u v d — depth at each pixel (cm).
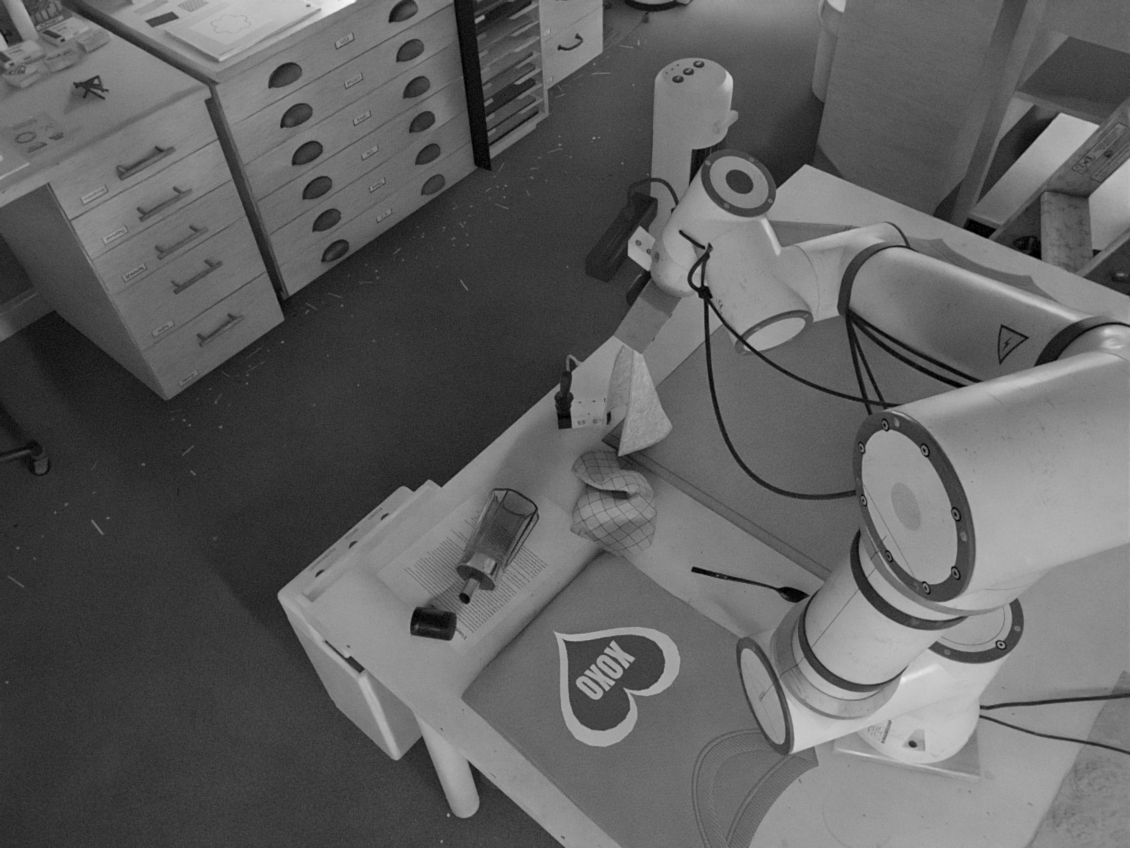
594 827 100.9
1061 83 241.7
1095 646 112.1
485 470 132.0
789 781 103.0
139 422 246.6
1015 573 52.6
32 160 191.1
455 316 267.9
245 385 253.7
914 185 272.4
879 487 57.9
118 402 251.4
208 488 232.0
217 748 190.2
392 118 263.5
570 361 255.0
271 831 179.6
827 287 89.2
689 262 97.3
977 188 263.3
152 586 214.9
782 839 99.5
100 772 188.1
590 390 140.8
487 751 106.6
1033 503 50.4
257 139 232.4
